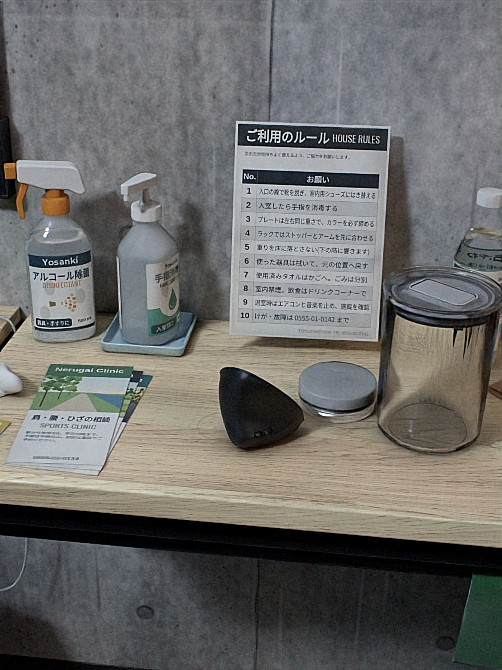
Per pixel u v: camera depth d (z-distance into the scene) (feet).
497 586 3.253
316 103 3.769
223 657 5.077
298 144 3.735
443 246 3.959
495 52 3.608
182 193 3.994
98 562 4.898
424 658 4.918
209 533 3.229
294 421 3.303
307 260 3.815
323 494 3.064
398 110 3.743
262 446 3.309
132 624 5.052
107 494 3.076
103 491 3.073
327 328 3.860
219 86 3.785
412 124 3.760
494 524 2.953
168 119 3.866
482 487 3.115
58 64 3.822
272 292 3.846
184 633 5.036
